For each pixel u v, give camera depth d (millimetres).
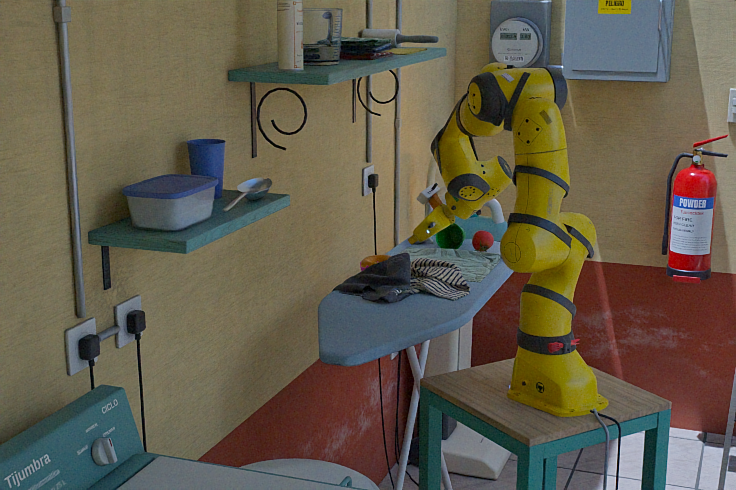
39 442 1684
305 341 2975
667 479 3749
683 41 3840
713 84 3838
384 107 3419
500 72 2332
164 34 2154
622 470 3813
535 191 2266
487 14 4055
